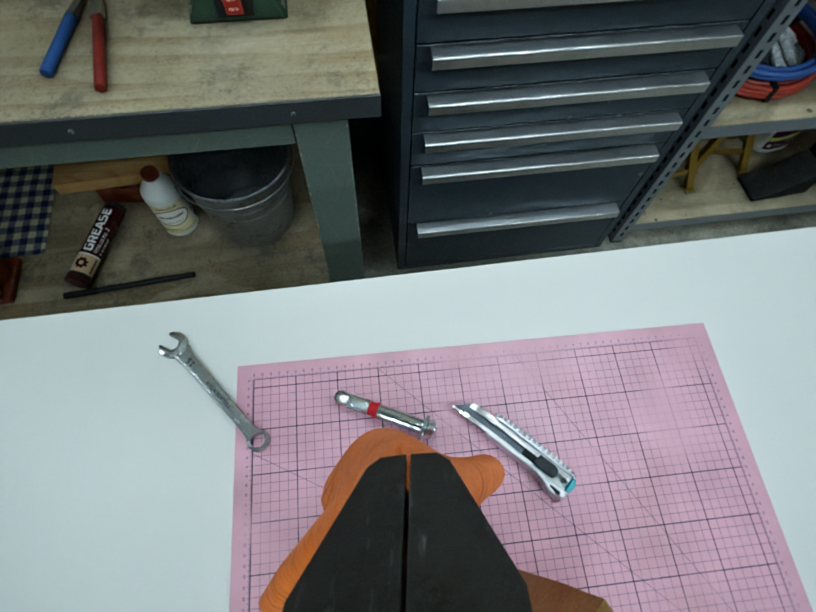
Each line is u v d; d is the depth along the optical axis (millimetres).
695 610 533
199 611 520
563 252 1694
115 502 559
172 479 571
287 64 763
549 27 908
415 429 580
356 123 1683
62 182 1329
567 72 1007
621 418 614
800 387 642
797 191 1686
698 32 945
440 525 165
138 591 525
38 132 717
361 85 751
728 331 671
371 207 1742
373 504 177
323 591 149
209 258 1367
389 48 1118
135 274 1340
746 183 1696
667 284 697
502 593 141
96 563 534
